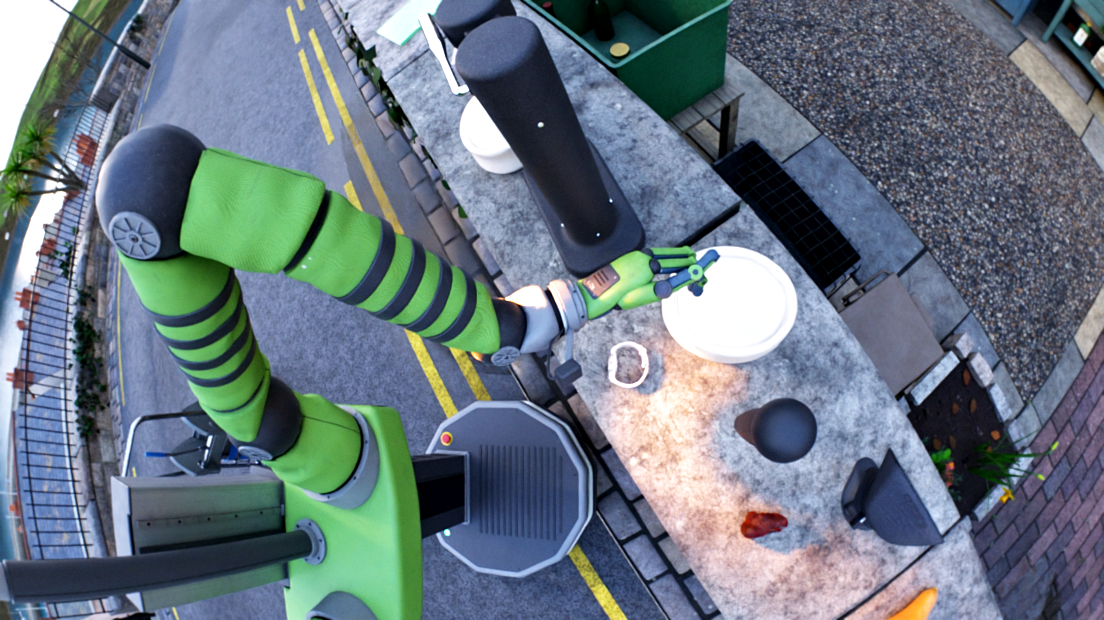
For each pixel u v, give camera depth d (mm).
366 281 329
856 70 1588
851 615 498
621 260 496
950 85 1420
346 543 647
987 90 1343
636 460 651
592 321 719
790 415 328
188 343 304
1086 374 975
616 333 702
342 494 605
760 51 1749
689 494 617
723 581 571
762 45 1752
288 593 663
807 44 1686
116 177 181
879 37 1577
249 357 391
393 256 343
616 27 1363
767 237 662
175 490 492
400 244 354
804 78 1658
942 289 1315
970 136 1357
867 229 1458
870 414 557
